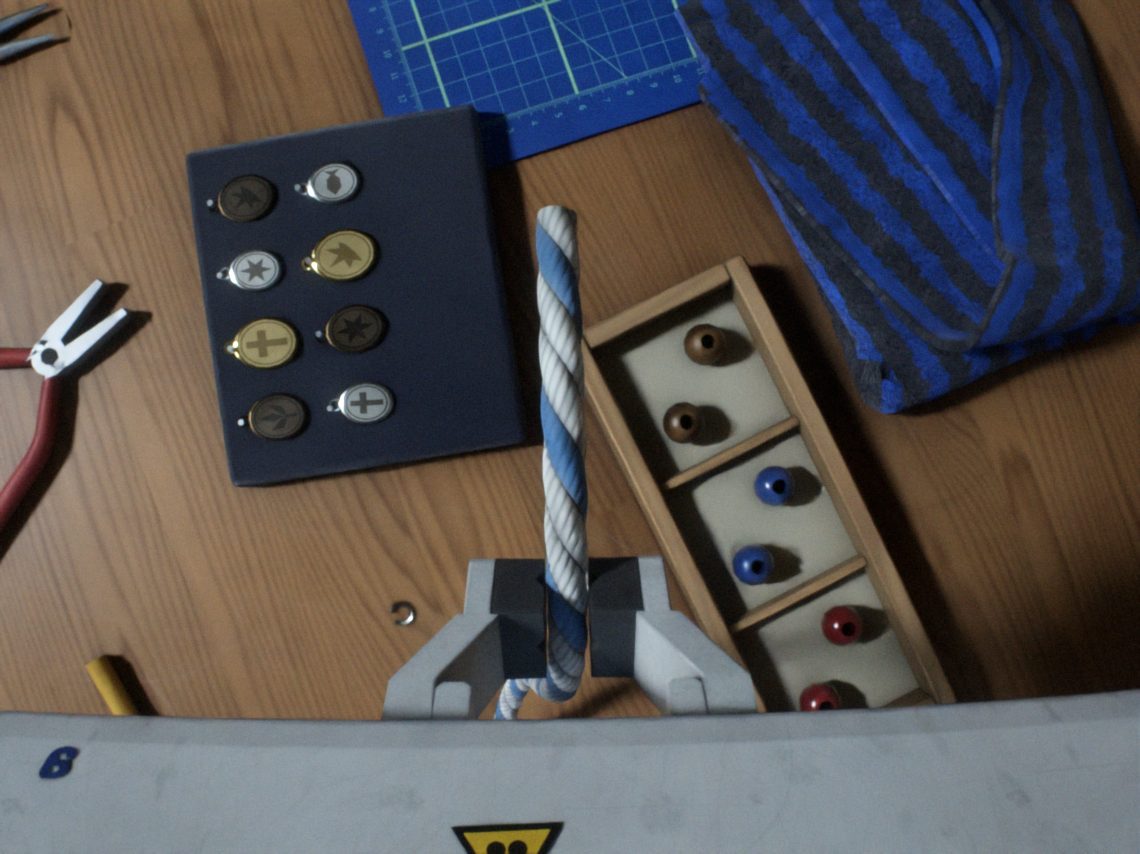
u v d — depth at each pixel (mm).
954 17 318
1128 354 348
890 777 116
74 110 346
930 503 345
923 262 326
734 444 338
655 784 117
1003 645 344
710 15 330
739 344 339
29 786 117
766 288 347
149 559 341
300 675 340
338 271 330
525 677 168
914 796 113
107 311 344
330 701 340
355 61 348
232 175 331
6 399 342
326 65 347
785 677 335
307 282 331
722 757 120
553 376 156
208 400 343
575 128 346
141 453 342
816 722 125
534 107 346
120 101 346
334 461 331
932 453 346
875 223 327
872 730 122
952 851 106
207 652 340
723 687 140
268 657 340
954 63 320
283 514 342
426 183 332
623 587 163
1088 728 120
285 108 347
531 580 165
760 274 347
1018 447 346
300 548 342
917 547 345
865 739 121
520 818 113
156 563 341
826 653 336
